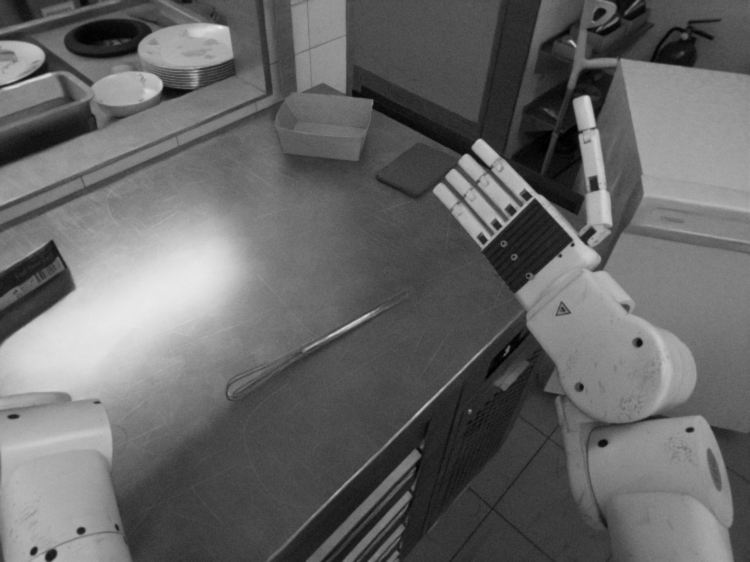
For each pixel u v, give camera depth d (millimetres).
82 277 851
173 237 921
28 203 949
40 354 750
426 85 2418
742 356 1413
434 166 1071
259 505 620
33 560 359
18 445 399
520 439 1670
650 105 1357
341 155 1082
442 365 760
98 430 438
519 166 1100
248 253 900
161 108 1145
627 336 391
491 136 2299
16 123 1019
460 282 870
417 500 1037
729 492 406
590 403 401
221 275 864
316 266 885
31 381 721
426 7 2205
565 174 2637
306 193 1015
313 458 660
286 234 935
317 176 1052
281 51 1137
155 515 608
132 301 821
